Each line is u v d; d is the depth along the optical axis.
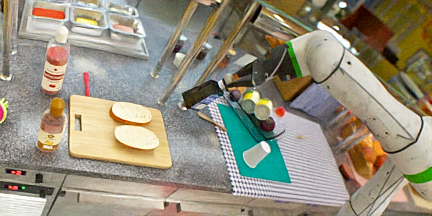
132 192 1.008
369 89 0.280
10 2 0.702
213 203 1.034
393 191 0.363
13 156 0.817
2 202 1.239
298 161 0.922
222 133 0.943
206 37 0.689
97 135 0.856
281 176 0.864
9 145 0.835
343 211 0.561
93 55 1.092
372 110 0.289
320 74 0.357
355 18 1.812
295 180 0.865
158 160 0.827
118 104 0.895
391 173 0.369
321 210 1.024
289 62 0.474
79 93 0.969
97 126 0.874
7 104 0.916
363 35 1.706
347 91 0.319
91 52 1.101
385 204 0.403
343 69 0.307
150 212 1.151
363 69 0.284
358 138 0.874
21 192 1.112
